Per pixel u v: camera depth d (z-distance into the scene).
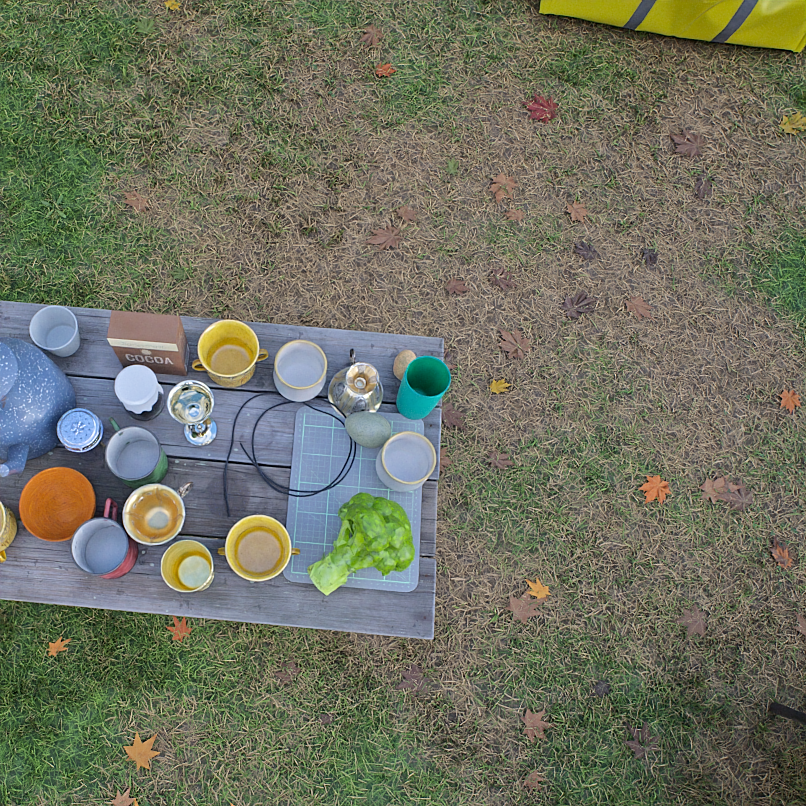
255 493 1.088
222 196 1.844
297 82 1.947
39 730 1.522
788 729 1.526
